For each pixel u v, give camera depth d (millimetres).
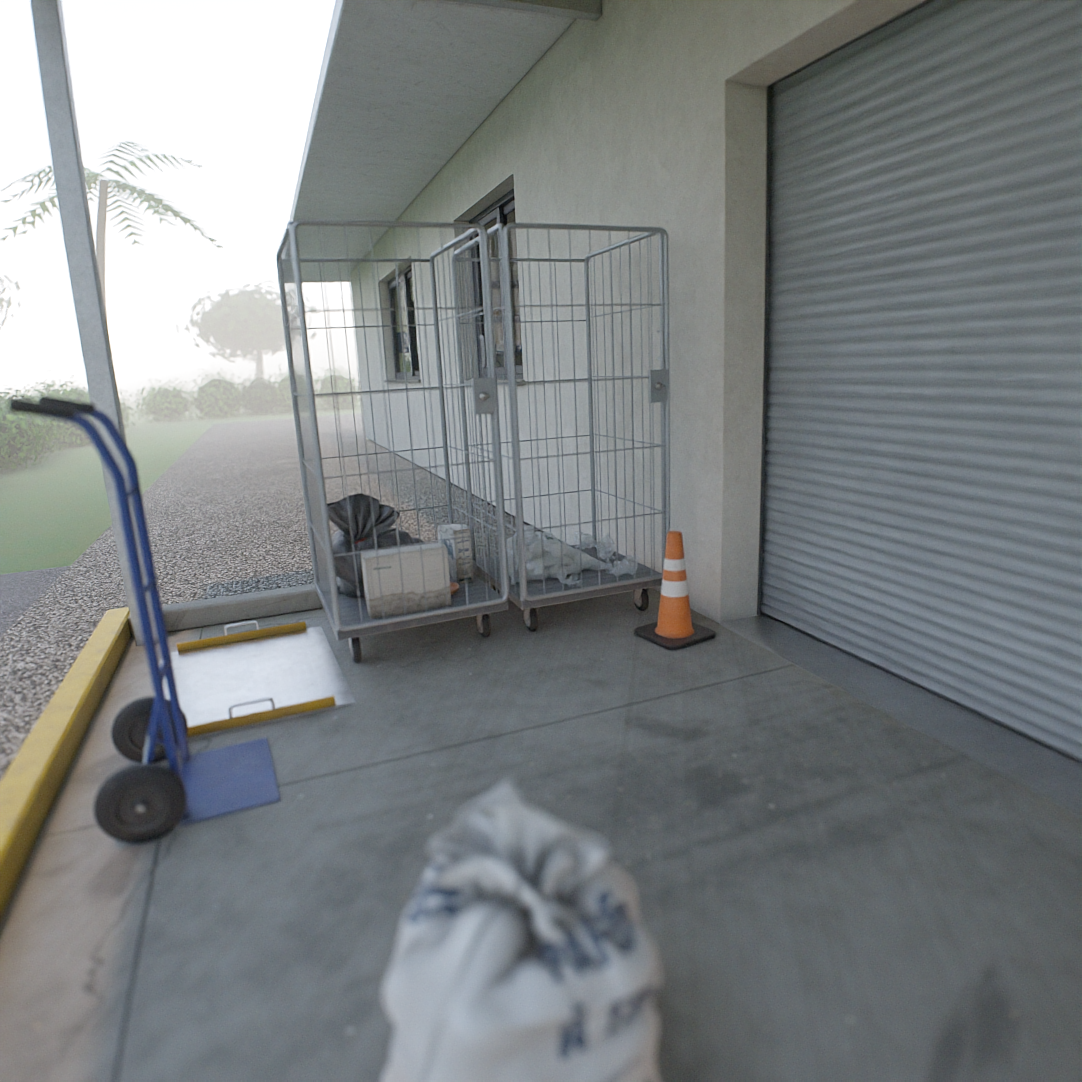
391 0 3329
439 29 3660
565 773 2059
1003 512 2093
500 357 7305
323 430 15871
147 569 2035
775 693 2484
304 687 2691
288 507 6616
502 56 4037
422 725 2379
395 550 2904
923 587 2397
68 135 2701
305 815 1908
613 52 3342
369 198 7250
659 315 3294
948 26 2008
